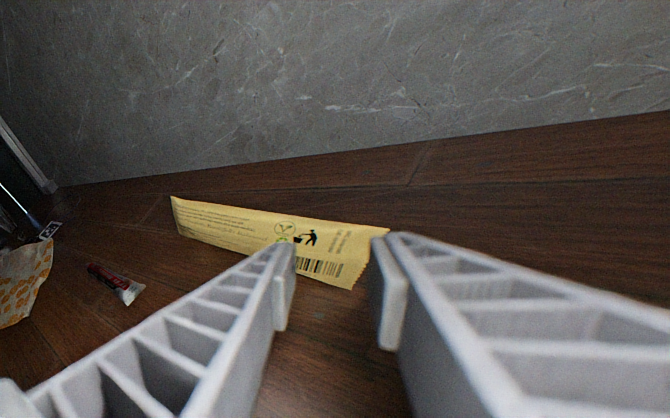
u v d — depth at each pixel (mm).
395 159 183
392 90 169
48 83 398
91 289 320
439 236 141
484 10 128
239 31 197
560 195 123
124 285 264
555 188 125
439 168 162
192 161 331
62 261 421
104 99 347
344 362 134
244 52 205
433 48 146
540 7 119
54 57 346
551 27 121
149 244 302
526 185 132
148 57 260
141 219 348
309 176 220
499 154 147
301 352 148
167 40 236
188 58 236
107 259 339
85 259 377
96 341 258
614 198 112
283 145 242
